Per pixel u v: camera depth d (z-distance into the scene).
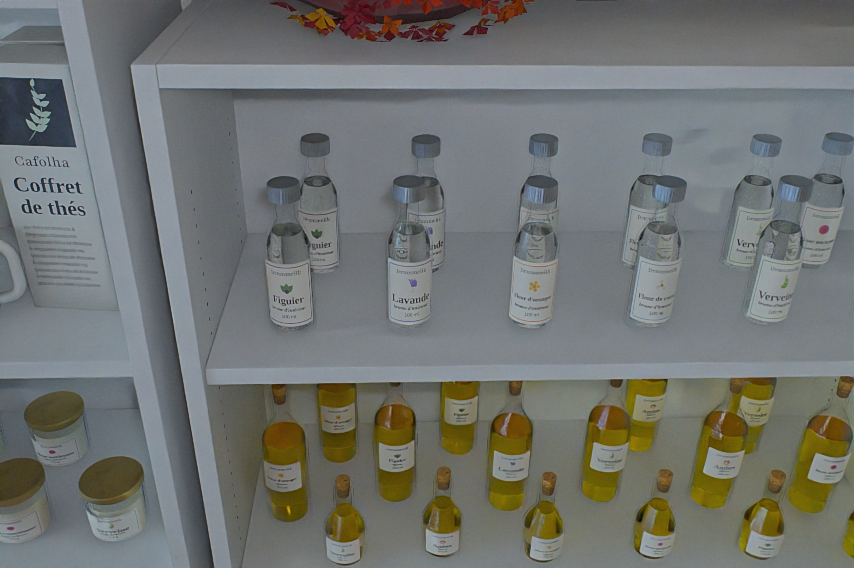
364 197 0.946
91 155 0.620
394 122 0.902
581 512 0.978
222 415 0.812
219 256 0.804
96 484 0.860
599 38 0.672
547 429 1.107
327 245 0.850
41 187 0.731
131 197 0.668
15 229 0.754
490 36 0.673
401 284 0.751
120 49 0.643
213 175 0.780
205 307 0.741
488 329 0.793
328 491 1.002
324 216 0.832
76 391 1.069
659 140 0.819
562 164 0.936
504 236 0.964
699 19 0.738
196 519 0.881
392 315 0.773
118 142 0.637
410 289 0.752
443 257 0.871
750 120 0.918
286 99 0.884
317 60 0.603
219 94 0.811
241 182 0.928
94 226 0.747
